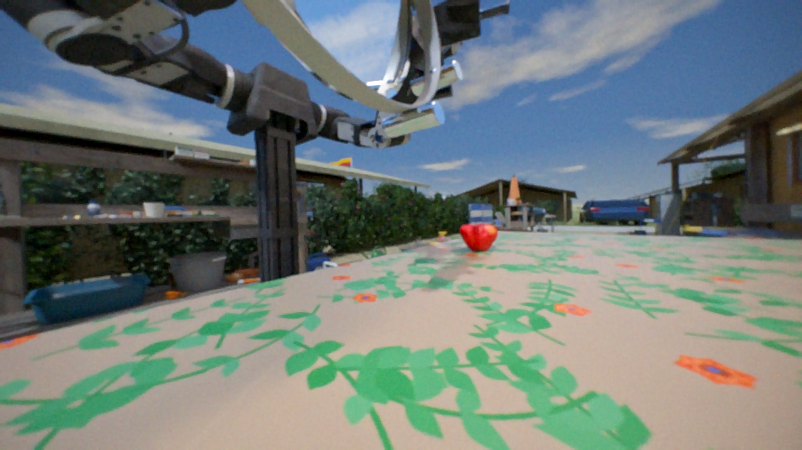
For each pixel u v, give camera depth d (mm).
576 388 106
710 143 3238
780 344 137
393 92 170
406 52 184
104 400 104
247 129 471
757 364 120
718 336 147
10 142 1076
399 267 352
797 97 1930
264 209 494
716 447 79
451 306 202
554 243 583
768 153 2445
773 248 456
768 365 119
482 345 142
